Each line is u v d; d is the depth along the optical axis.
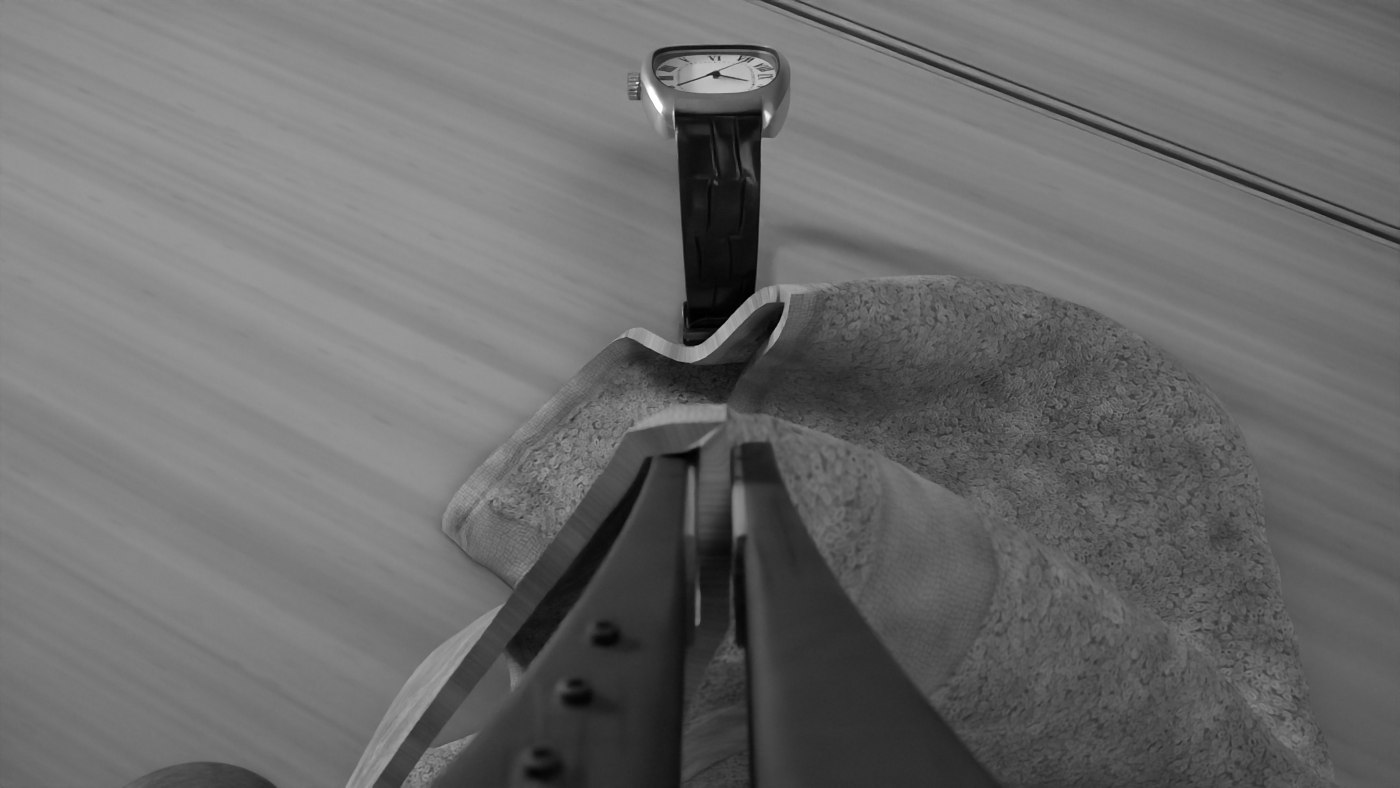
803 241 0.353
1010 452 0.311
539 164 0.364
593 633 0.099
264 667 0.297
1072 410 0.307
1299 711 0.271
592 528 0.152
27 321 0.338
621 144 0.368
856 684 0.093
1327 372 0.337
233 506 0.315
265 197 0.357
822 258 0.351
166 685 0.295
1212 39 0.389
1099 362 0.303
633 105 0.374
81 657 0.297
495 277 0.346
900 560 0.172
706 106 0.284
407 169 0.362
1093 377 0.304
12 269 0.345
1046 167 0.366
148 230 0.352
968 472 0.311
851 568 0.167
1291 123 0.375
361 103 0.373
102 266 0.346
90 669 0.296
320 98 0.373
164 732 0.290
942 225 0.357
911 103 0.376
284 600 0.304
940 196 0.361
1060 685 0.202
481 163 0.364
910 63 0.384
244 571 0.308
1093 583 0.207
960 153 0.368
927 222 0.357
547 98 0.375
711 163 0.279
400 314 0.341
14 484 0.317
